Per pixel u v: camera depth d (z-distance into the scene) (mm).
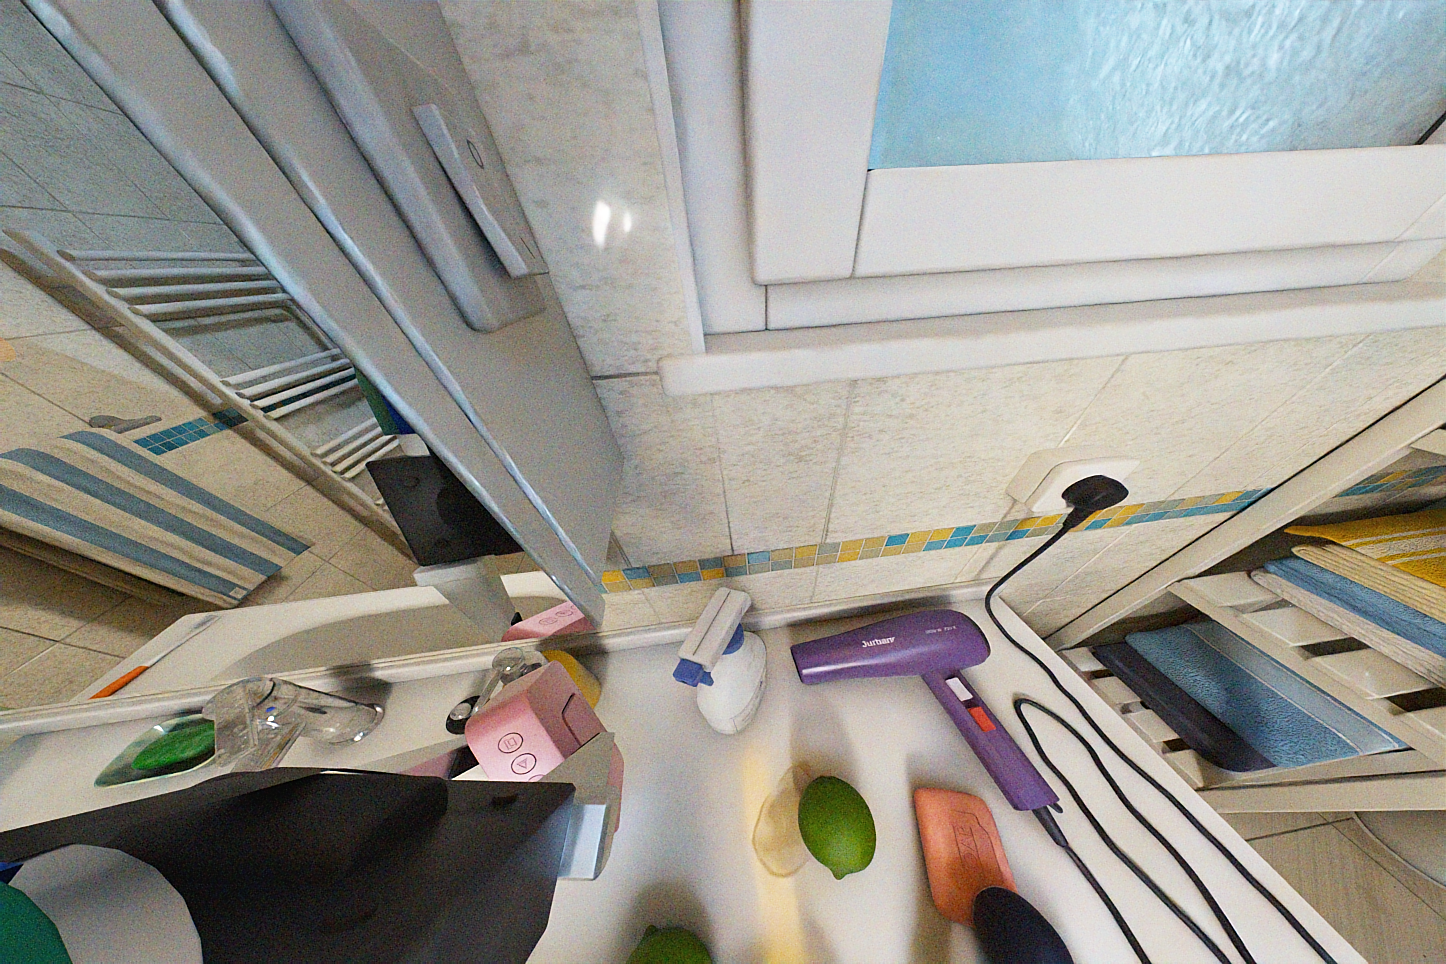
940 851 301
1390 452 359
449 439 84
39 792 390
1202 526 490
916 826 331
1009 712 407
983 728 360
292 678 446
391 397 72
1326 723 565
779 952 275
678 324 204
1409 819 753
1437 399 331
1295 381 306
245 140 53
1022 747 378
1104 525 452
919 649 409
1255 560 618
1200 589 523
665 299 193
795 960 272
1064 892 293
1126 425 318
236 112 54
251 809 70
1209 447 359
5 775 406
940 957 270
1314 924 273
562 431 154
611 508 207
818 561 420
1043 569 524
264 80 56
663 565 382
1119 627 822
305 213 60
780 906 295
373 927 53
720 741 397
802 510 345
